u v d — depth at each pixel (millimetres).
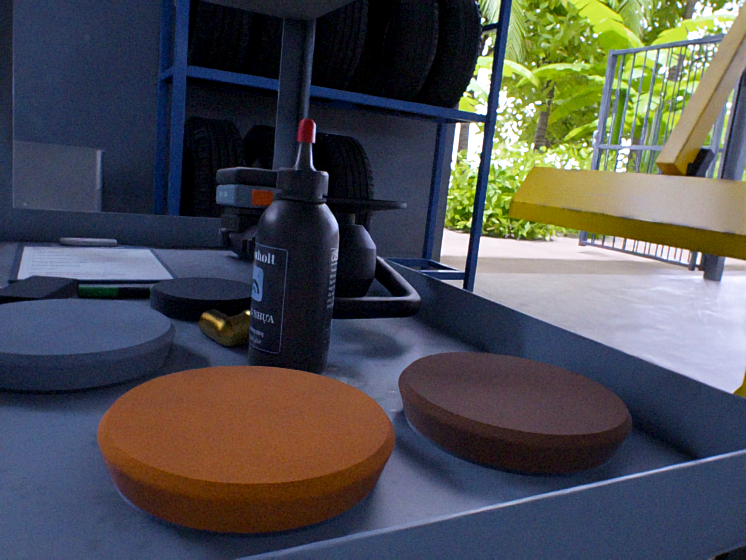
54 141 2487
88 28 2459
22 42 2365
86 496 248
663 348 2445
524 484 296
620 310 3145
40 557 209
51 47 2413
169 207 2196
